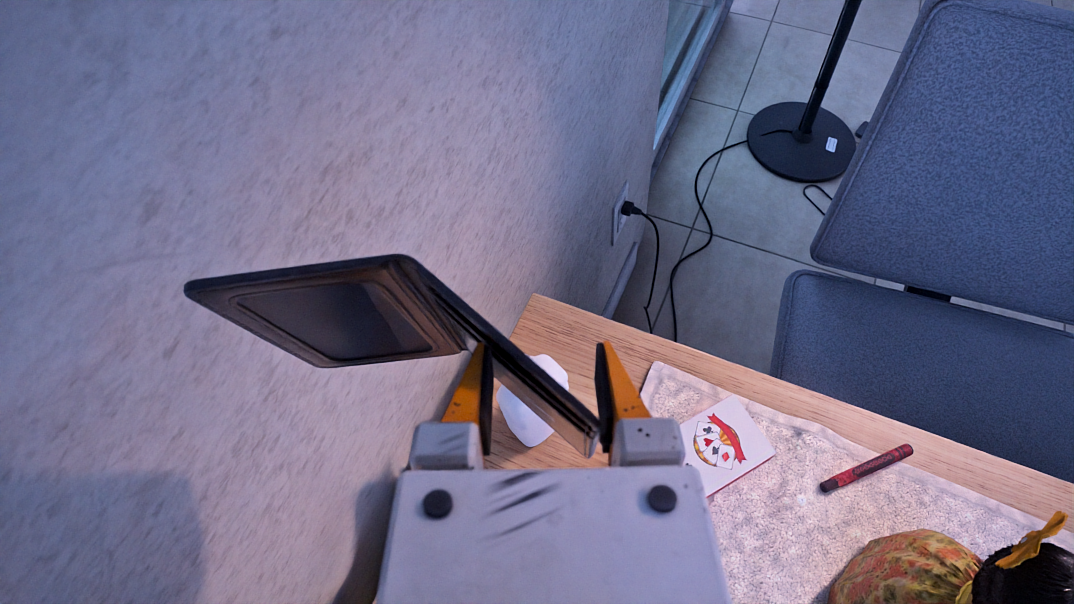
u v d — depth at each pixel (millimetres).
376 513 528
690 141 1637
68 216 194
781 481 456
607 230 1056
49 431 210
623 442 135
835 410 486
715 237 1474
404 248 423
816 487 451
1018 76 547
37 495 212
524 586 104
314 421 386
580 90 664
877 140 674
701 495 119
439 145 419
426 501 116
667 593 103
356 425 442
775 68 1760
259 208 280
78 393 218
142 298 234
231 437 314
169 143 222
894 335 811
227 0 223
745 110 1681
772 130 1607
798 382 801
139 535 270
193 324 265
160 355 252
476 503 118
